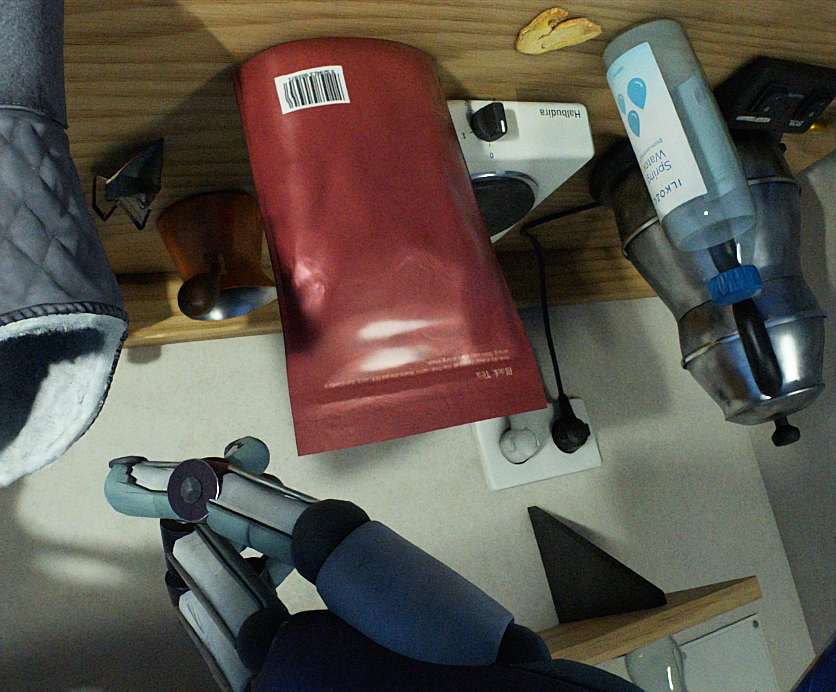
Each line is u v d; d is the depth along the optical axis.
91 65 0.514
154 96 0.563
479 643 0.200
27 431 0.398
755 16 0.648
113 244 0.751
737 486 1.112
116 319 0.337
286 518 0.231
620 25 0.620
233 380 0.862
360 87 0.543
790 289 0.764
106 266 0.351
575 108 0.693
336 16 0.534
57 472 0.760
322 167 0.525
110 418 0.797
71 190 0.354
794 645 1.069
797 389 0.755
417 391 0.534
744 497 1.112
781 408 0.766
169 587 0.274
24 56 0.358
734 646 1.021
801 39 0.699
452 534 0.910
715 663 1.001
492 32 0.592
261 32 0.530
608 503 1.011
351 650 0.205
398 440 0.919
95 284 0.331
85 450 0.777
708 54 0.690
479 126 0.641
